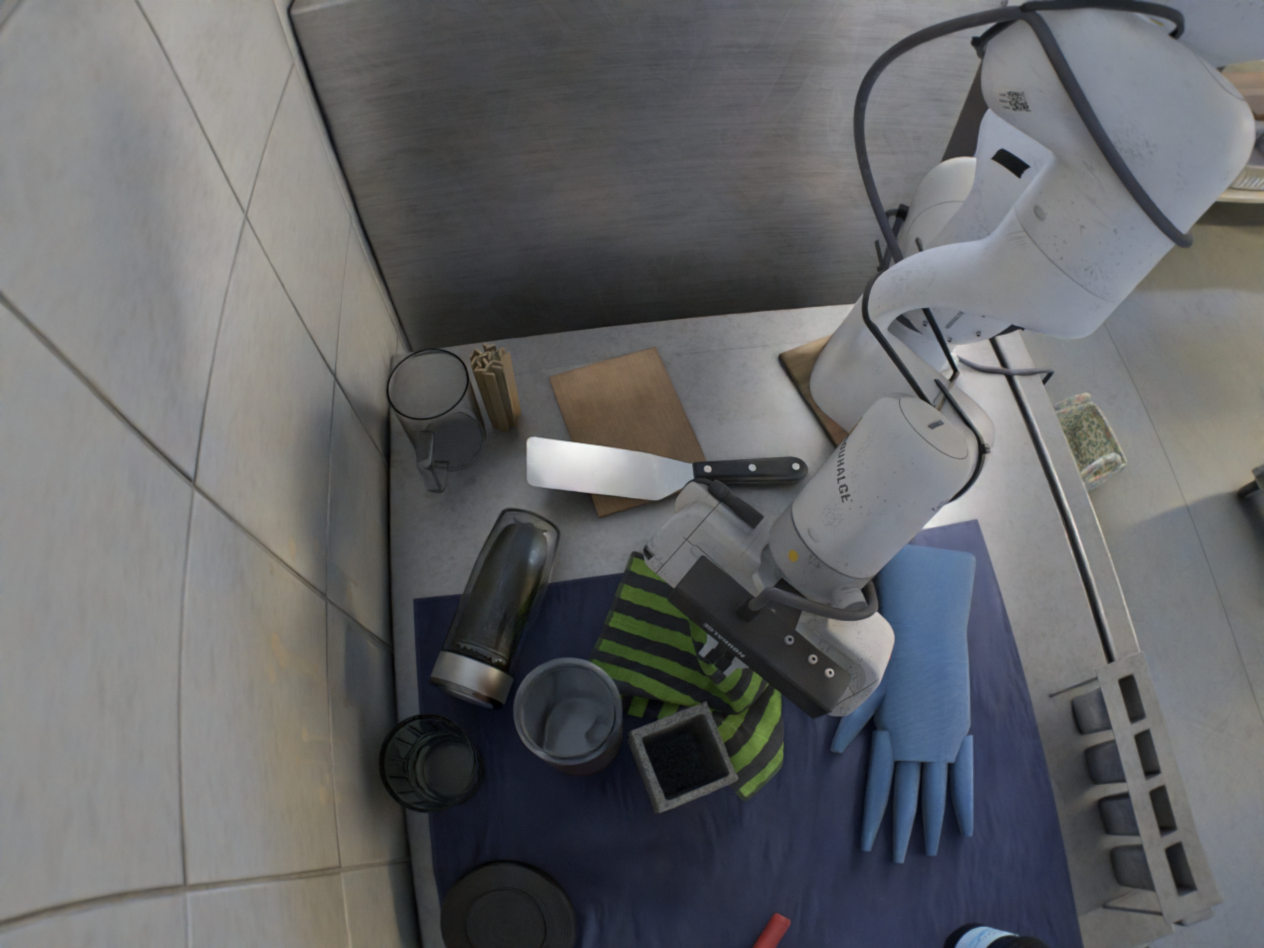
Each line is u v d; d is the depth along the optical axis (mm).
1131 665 582
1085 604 704
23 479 204
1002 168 408
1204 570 1726
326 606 523
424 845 593
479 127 643
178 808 268
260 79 442
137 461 286
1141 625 1657
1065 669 673
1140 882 536
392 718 640
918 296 407
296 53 522
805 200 799
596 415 784
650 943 561
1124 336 2084
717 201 785
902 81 649
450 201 722
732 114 674
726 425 787
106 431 262
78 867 196
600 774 628
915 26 586
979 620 696
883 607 678
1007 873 583
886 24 584
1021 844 595
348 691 536
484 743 636
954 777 609
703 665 594
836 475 438
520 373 811
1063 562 725
